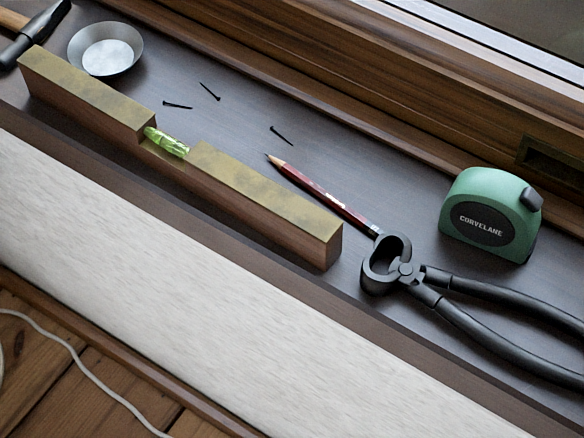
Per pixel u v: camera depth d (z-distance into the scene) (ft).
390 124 2.318
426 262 2.131
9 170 2.873
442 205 2.095
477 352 1.999
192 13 2.546
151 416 3.547
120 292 3.168
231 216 2.214
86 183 2.556
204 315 2.819
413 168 2.287
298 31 2.326
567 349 2.000
